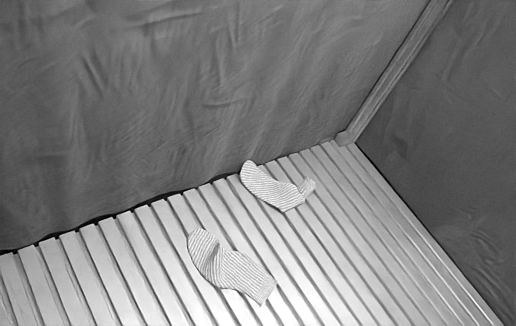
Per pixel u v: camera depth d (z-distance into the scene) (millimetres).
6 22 412
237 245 851
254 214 909
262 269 829
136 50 535
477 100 858
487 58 816
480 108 857
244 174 946
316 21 700
